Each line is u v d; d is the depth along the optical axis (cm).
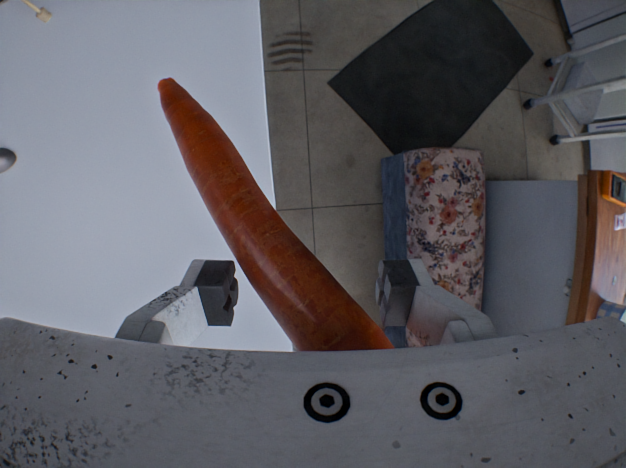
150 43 35.2
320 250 133.7
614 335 5.5
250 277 10.3
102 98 35.3
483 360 5.6
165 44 35.6
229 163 10.8
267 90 121.2
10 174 34.1
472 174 91.3
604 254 58.0
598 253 57.5
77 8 31.8
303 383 5.4
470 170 91.0
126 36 34.4
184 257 40.3
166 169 38.3
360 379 5.4
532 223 83.2
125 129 36.6
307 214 130.8
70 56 33.2
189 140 11.0
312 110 124.9
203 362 5.7
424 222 96.1
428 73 128.7
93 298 39.0
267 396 5.1
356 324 9.5
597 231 56.4
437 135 133.4
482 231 95.9
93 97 35.1
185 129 11.1
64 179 36.0
